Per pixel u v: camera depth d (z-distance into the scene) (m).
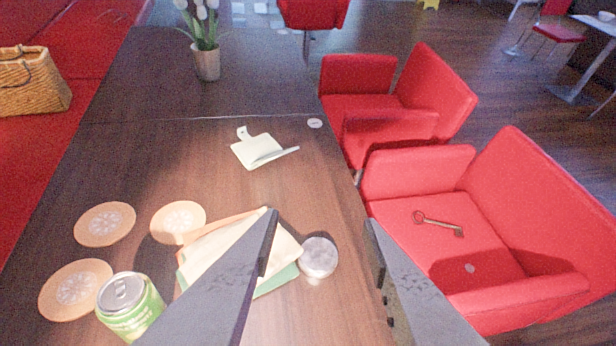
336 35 4.056
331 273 0.540
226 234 0.549
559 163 2.526
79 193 0.612
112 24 1.978
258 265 0.092
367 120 0.986
